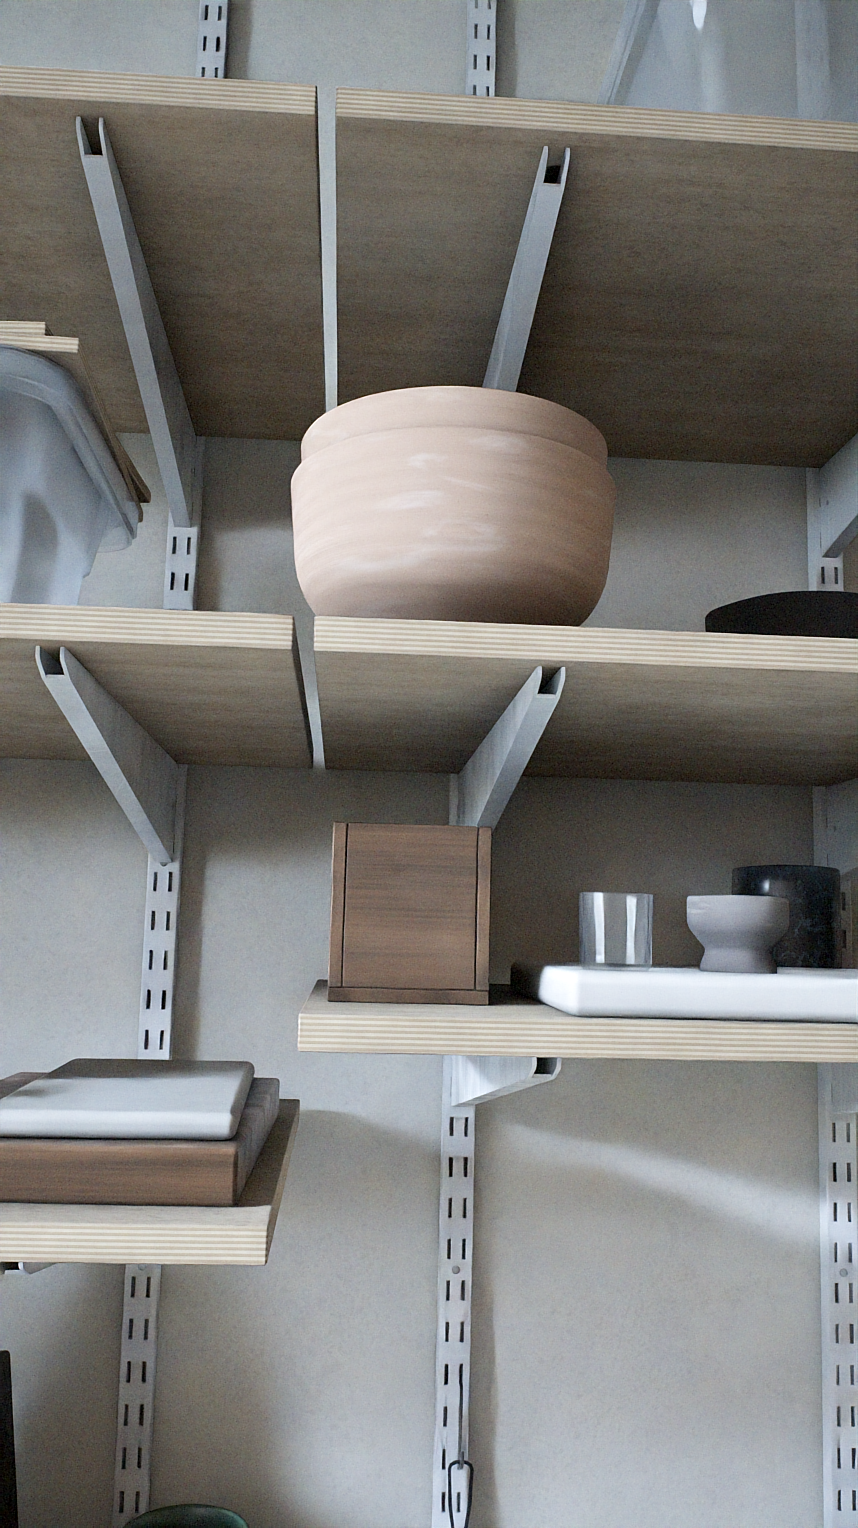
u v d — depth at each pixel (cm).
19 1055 98.9
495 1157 100.2
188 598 103.5
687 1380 98.7
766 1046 58.0
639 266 76.8
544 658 60.0
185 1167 58.7
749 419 98.8
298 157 66.9
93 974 100.2
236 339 87.8
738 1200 100.9
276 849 102.6
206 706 74.8
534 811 104.4
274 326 85.7
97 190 67.5
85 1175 58.5
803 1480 98.2
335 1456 96.2
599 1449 97.5
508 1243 99.3
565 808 104.6
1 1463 88.1
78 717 66.7
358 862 67.9
